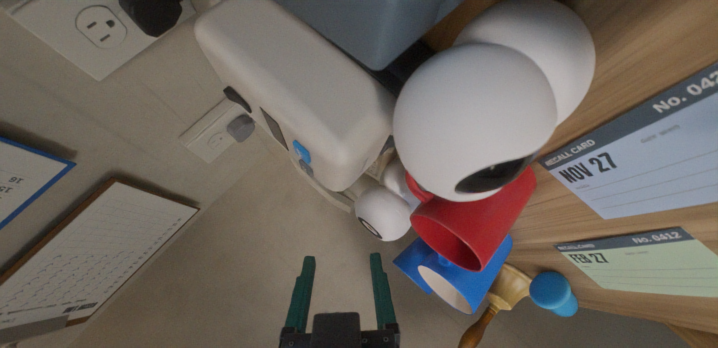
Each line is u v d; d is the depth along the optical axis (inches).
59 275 12.48
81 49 7.04
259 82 6.97
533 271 13.73
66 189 10.45
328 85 7.01
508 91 3.46
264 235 21.80
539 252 11.93
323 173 8.54
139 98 10.57
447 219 7.89
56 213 10.76
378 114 7.06
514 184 8.21
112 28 7.29
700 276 6.44
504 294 14.87
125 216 13.81
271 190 22.86
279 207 22.53
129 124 10.99
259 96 7.20
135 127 11.34
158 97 11.29
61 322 14.62
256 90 7.10
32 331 12.96
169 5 7.45
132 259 16.94
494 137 3.57
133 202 13.63
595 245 8.71
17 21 5.59
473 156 3.76
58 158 8.93
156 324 19.16
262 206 22.43
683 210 5.69
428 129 3.99
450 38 7.13
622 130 5.45
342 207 18.68
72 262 12.68
